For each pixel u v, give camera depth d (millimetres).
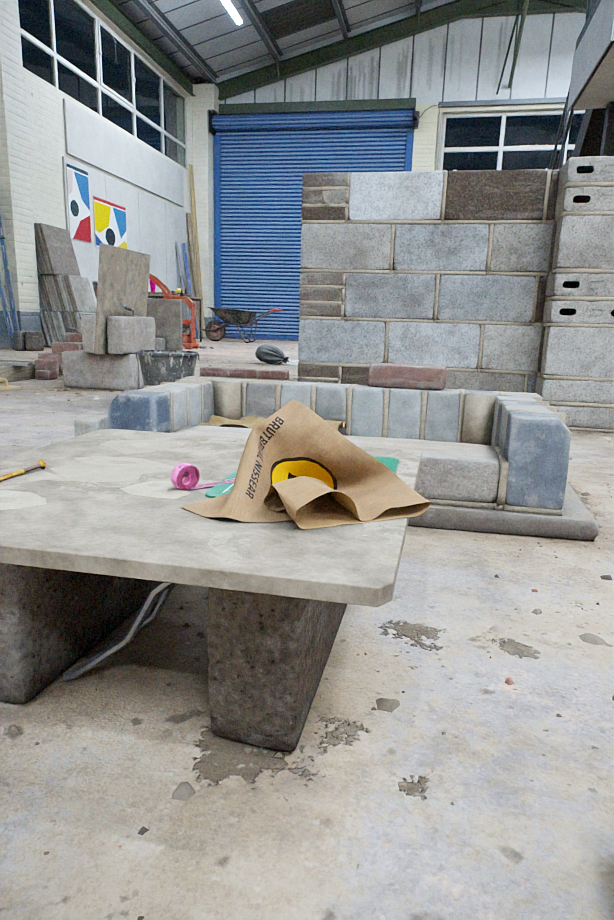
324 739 697
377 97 12041
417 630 949
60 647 790
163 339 6426
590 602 1066
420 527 1426
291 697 653
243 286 13211
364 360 3168
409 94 11927
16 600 710
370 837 568
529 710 762
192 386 1739
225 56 11780
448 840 568
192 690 780
